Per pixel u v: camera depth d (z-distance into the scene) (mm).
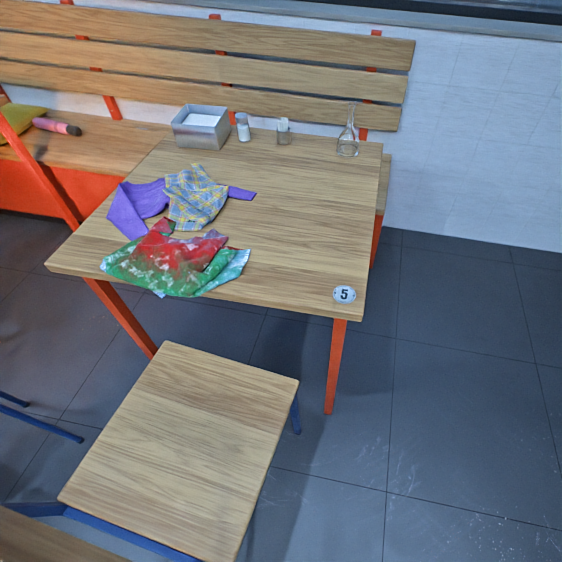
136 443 766
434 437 1235
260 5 1269
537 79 1285
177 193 849
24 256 1716
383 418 1271
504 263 1810
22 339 1423
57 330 1456
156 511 687
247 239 798
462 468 1174
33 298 1556
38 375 1327
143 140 1612
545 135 1431
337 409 1286
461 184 1676
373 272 1734
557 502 1120
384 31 1259
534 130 1424
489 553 1028
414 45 1231
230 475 733
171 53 1407
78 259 739
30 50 1507
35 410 1243
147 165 975
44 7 1362
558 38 1173
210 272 694
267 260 757
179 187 843
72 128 1571
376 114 1442
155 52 1415
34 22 1413
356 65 1316
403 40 1226
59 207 1562
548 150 1475
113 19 1349
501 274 1758
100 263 734
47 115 1731
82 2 1371
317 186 941
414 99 1418
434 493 1123
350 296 700
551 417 1297
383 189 1433
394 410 1292
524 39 1201
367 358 1426
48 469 1126
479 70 1297
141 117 1720
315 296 698
